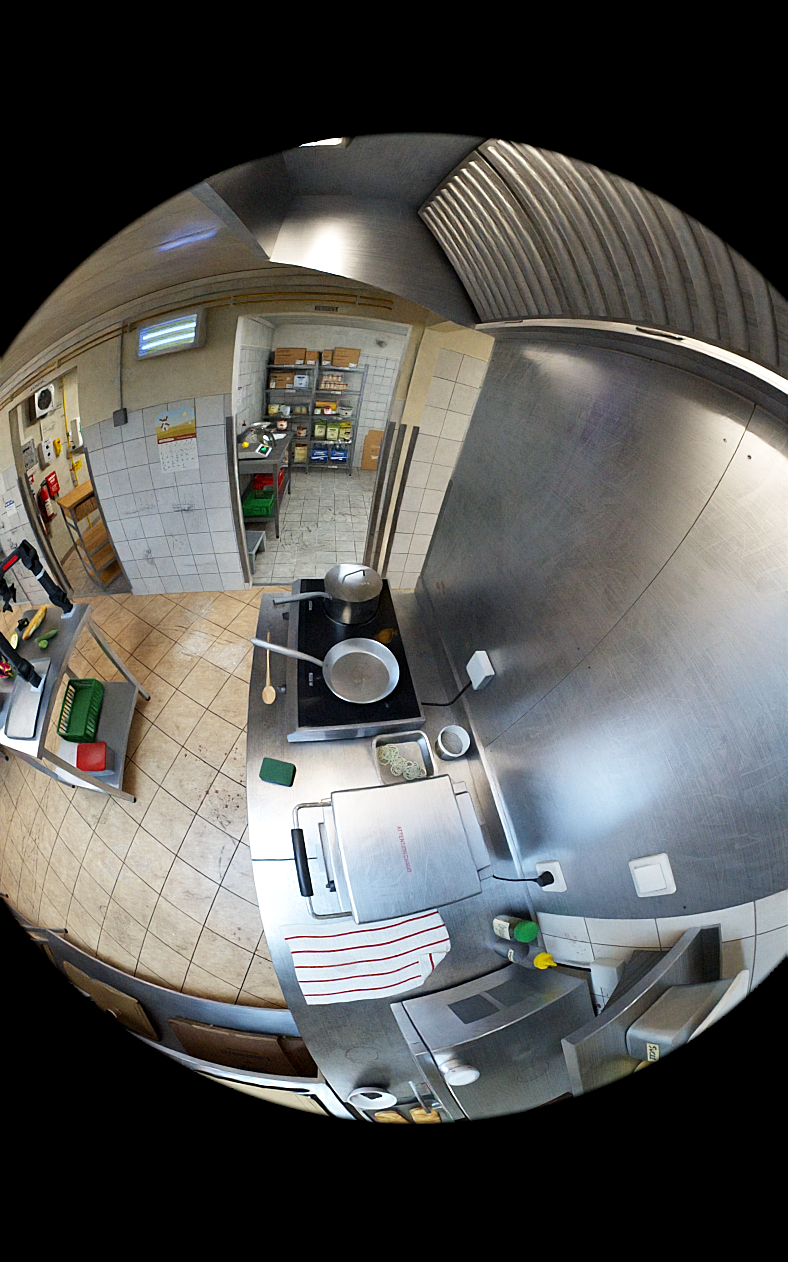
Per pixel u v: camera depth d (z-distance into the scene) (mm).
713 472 217
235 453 1497
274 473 2316
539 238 148
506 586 712
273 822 631
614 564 410
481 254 264
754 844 124
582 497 457
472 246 257
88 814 786
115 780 917
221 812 1208
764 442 127
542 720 588
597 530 436
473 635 880
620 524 388
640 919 241
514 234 166
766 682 173
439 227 235
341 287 829
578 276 180
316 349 2931
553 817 522
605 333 243
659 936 186
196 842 1040
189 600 2067
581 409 410
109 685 1226
